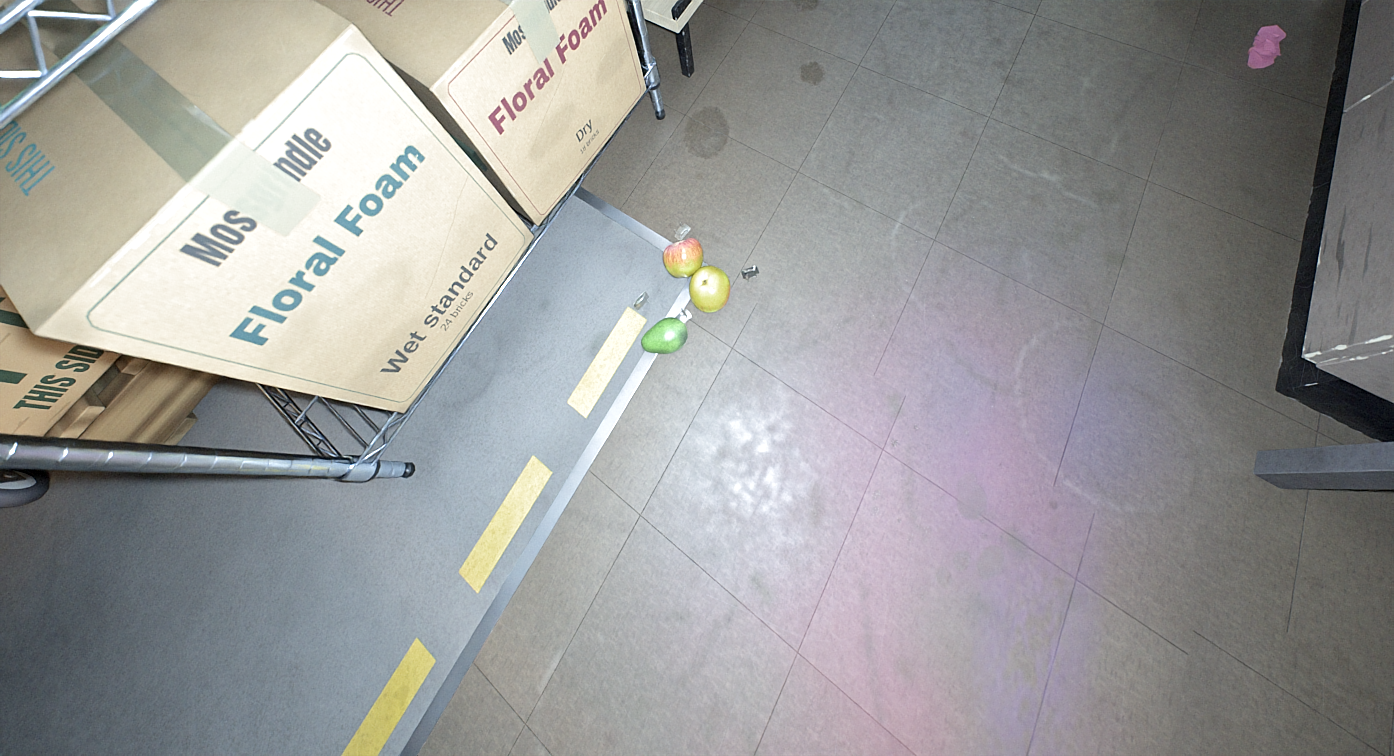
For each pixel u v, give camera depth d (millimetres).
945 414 630
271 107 337
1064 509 574
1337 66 744
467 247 561
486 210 562
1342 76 725
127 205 315
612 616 590
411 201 468
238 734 591
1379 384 488
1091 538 559
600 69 630
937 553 573
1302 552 531
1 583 702
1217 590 527
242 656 624
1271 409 586
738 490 626
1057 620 535
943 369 652
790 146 823
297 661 614
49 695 636
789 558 590
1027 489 586
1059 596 543
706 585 590
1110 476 581
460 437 700
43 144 350
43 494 736
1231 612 519
